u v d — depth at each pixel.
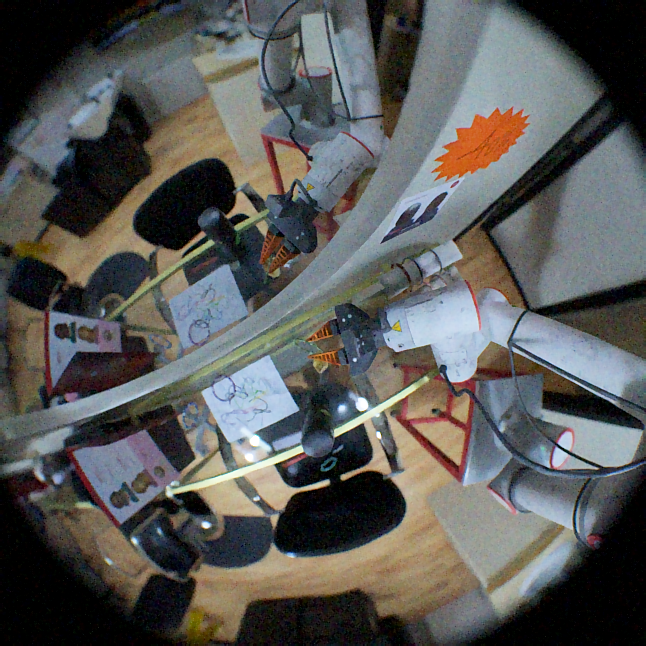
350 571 1.030
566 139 0.220
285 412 0.534
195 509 1.108
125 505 0.272
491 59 0.071
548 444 0.294
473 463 0.469
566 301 0.957
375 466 1.214
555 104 0.122
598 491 0.073
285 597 0.955
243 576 1.008
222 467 1.218
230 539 1.089
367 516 0.535
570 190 0.636
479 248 1.448
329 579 1.013
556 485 0.159
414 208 0.323
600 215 0.519
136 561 0.944
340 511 0.602
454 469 0.526
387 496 0.581
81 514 1.004
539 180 0.798
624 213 0.372
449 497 1.026
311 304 0.638
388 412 1.275
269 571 1.032
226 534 1.098
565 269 0.893
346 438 0.830
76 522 0.958
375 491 0.631
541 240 1.000
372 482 0.685
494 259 1.433
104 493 0.249
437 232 0.583
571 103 0.115
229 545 1.076
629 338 0.579
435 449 0.690
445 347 0.297
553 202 0.785
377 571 1.020
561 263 0.909
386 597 0.932
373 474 0.726
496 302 0.320
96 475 0.265
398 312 0.308
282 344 1.285
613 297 0.591
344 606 0.806
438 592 0.897
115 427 0.456
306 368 1.330
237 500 1.171
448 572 0.959
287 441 0.802
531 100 0.117
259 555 1.062
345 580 1.007
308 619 0.700
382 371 1.319
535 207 0.929
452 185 0.294
